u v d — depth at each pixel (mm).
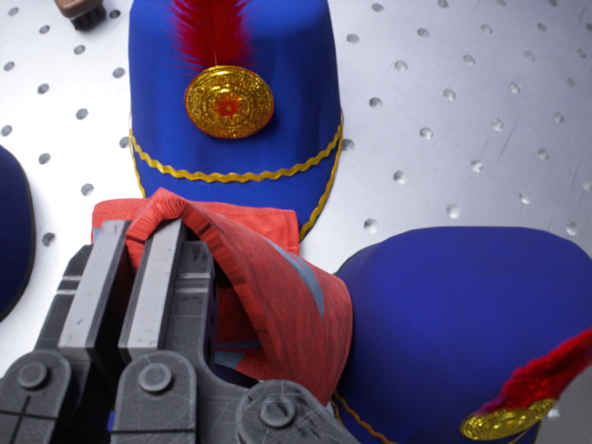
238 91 271
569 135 405
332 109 339
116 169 365
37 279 335
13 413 61
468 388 221
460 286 238
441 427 254
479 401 227
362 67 409
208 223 106
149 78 283
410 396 246
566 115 412
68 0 369
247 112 283
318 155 347
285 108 298
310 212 354
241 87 270
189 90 271
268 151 319
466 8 441
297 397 66
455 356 215
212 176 329
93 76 390
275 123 304
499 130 400
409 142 389
